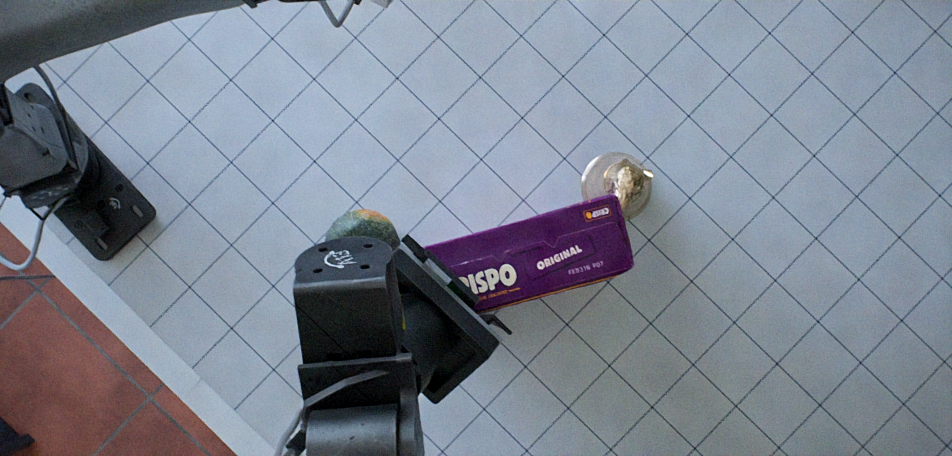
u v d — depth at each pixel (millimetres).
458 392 1000
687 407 1000
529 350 1001
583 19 1014
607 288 1004
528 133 1009
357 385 587
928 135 1010
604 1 1014
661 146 1009
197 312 1002
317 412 568
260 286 1003
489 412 999
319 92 1010
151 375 1899
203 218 1005
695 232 1006
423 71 1011
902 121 1011
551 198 1007
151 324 1001
